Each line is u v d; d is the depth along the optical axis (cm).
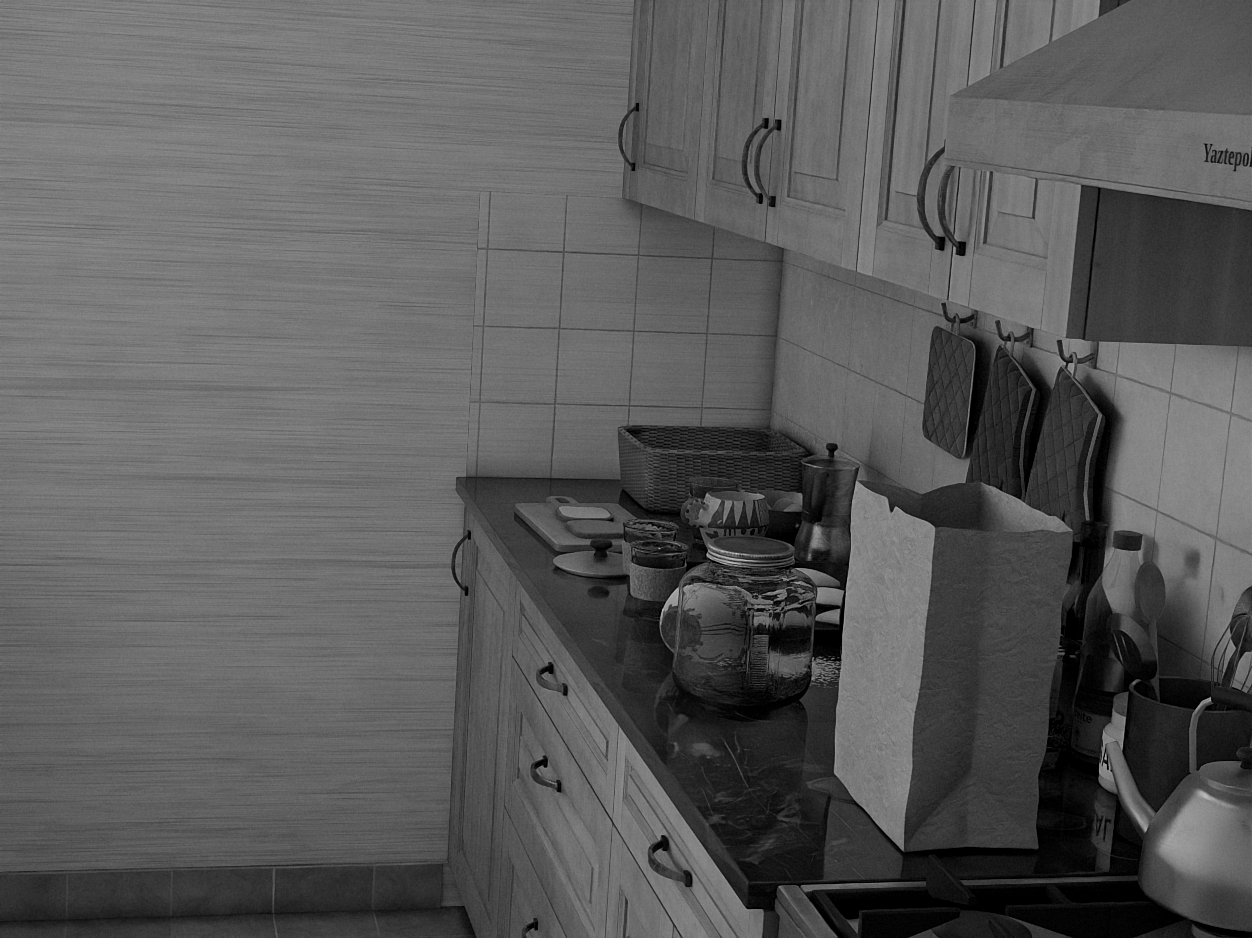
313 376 399.8
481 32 394.1
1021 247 223.4
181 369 394.0
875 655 231.9
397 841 421.7
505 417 409.0
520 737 347.6
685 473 385.1
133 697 404.2
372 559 409.3
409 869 422.2
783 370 413.1
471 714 398.4
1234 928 196.3
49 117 380.1
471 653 403.4
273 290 394.9
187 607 403.1
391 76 392.1
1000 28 228.8
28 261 384.1
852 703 237.7
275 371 398.0
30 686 399.4
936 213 245.0
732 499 355.3
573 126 401.4
